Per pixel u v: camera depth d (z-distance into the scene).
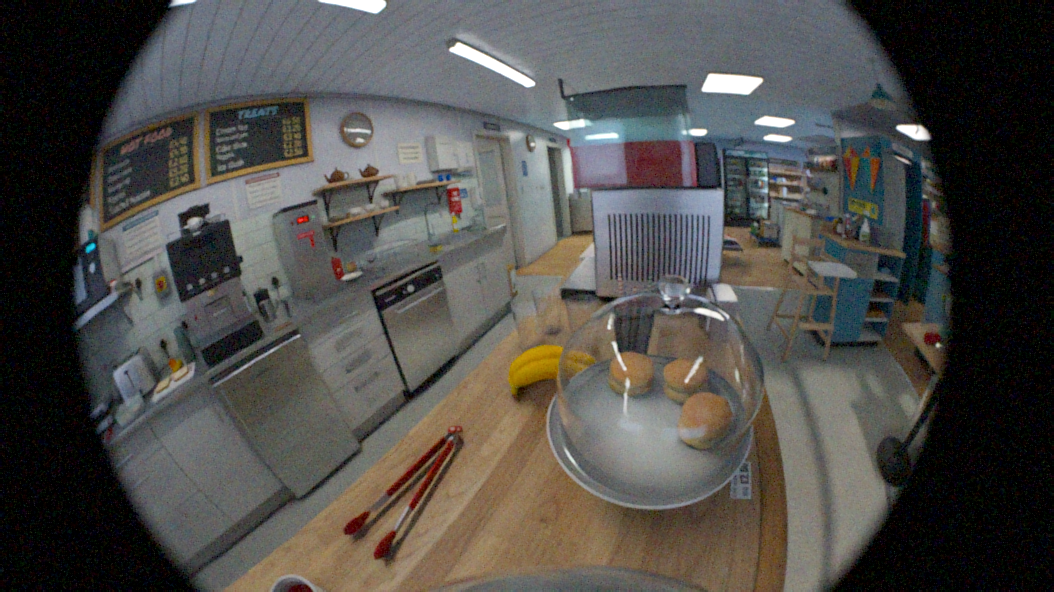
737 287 2.729
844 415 0.750
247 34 0.479
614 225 0.771
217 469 0.598
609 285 0.844
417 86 1.955
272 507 0.837
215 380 0.722
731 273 3.138
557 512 0.300
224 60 0.524
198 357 0.776
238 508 0.615
